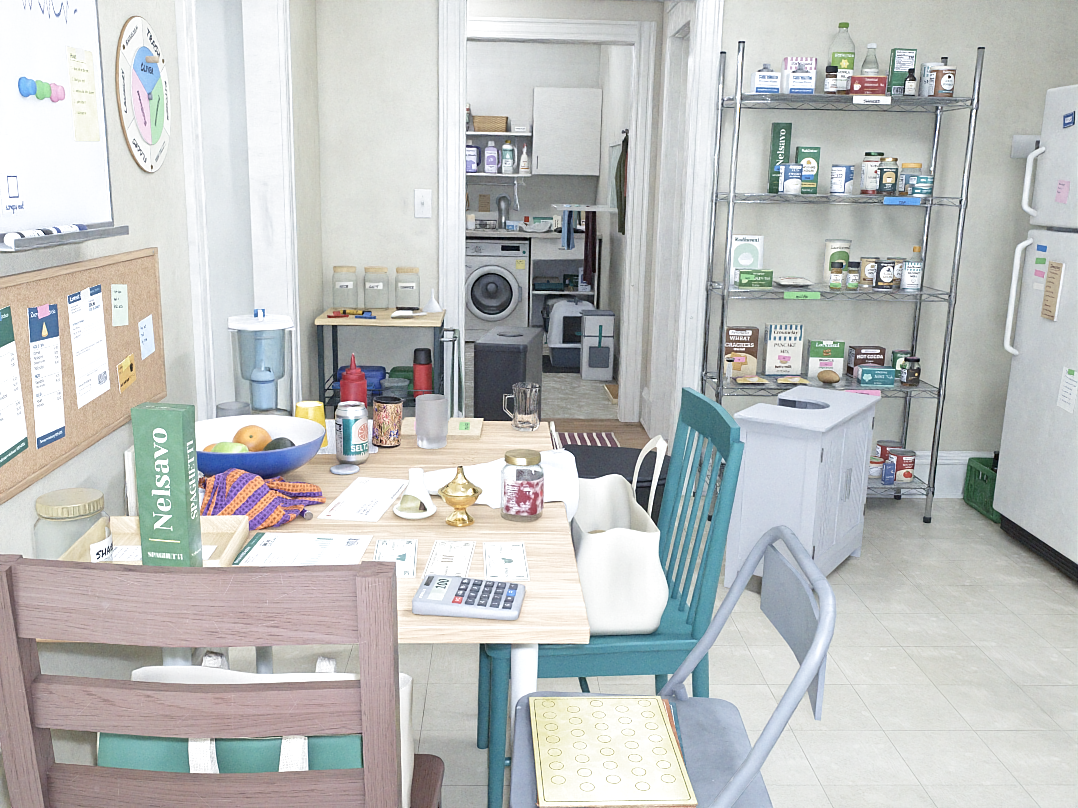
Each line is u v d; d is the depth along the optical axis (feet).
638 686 8.796
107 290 5.889
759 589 10.960
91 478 5.787
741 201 12.224
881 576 11.402
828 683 8.923
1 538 4.740
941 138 13.286
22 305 4.837
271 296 11.126
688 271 13.509
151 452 4.301
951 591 11.022
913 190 12.470
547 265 28.546
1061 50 13.090
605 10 16.929
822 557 10.712
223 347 11.398
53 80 5.158
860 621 10.210
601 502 7.349
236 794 3.409
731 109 13.107
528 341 10.107
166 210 7.040
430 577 4.643
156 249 6.688
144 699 3.289
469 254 26.373
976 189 13.451
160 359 6.833
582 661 6.343
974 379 14.038
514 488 5.554
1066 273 11.264
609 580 6.366
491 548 5.190
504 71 27.434
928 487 13.159
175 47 7.197
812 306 13.726
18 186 4.791
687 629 6.520
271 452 5.792
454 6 12.654
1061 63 13.127
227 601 3.157
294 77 11.395
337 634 3.221
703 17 12.798
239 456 5.734
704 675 6.429
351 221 13.254
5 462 4.678
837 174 12.551
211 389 8.011
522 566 4.959
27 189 4.886
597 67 27.496
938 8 12.919
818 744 7.947
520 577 4.823
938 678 9.060
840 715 8.389
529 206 28.264
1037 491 11.804
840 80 12.548
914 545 12.414
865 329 13.824
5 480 4.691
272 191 10.875
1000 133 13.298
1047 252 11.656
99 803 3.446
